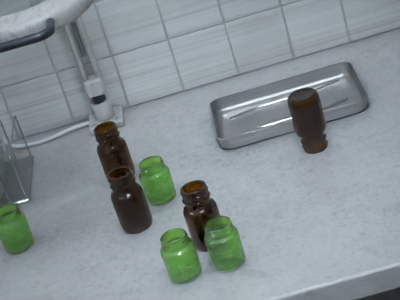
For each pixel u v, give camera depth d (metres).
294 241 1.588
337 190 1.669
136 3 2.008
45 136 2.085
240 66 2.076
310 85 1.967
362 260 1.509
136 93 2.082
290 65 2.063
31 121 2.089
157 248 1.666
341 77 1.963
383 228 1.558
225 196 1.738
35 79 2.055
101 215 1.790
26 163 2.000
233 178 1.777
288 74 2.034
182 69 2.069
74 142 2.032
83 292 1.621
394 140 1.745
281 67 2.066
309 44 2.069
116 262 1.664
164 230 1.703
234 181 1.769
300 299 1.494
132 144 1.966
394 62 1.964
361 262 1.506
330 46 2.074
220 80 2.087
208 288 1.548
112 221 1.765
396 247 1.514
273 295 1.496
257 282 1.530
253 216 1.670
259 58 2.073
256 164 1.795
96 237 1.738
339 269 1.506
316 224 1.609
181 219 1.716
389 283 1.495
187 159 1.869
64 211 1.832
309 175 1.725
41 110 2.081
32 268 1.712
